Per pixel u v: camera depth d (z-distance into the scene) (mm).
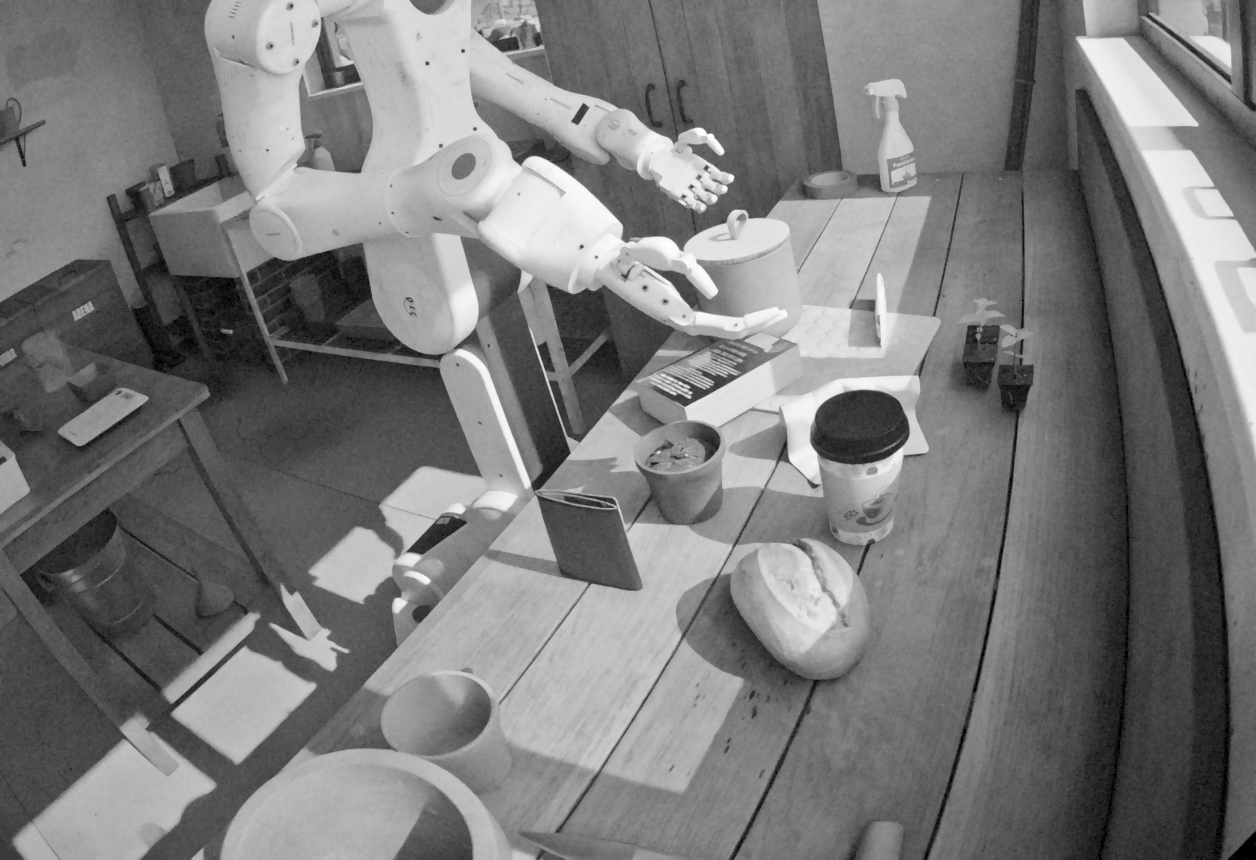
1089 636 473
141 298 3875
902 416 621
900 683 502
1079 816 329
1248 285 371
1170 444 440
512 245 721
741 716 513
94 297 3155
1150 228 691
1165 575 383
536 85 1352
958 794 388
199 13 3500
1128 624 467
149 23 3756
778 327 1035
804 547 595
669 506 741
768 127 2029
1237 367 309
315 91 3369
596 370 2899
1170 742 258
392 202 813
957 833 358
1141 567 469
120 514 2061
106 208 3671
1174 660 306
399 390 3052
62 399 1618
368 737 542
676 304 674
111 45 3633
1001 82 2020
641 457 764
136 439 1373
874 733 464
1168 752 255
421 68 922
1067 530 591
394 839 375
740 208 2167
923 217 1343
